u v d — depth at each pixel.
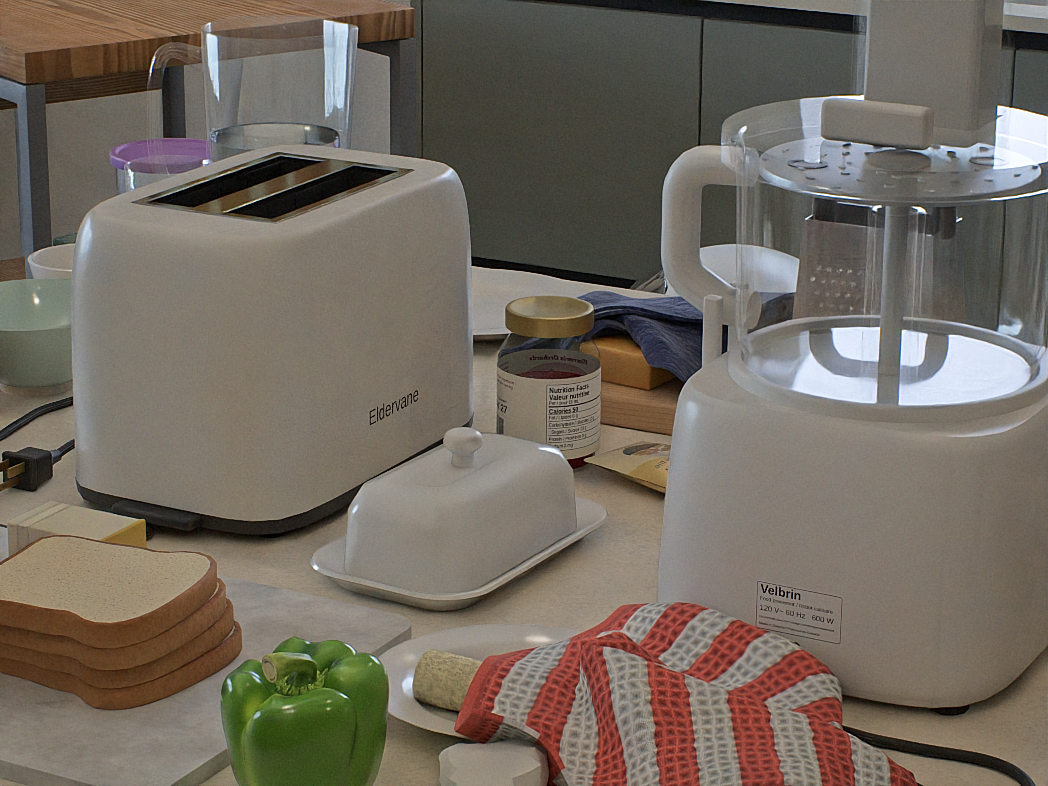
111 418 1.657
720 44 3.717
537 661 1.394
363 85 4.773
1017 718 1.407
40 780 1.315
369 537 1.558
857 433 1.391
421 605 1.537
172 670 1.396
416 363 1.737
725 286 1.512
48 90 3.499
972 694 1.402
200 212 1.647
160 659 1.387
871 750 1.305
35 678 1.411
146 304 1.623
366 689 1.270
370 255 1.670
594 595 1.566
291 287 1.603
